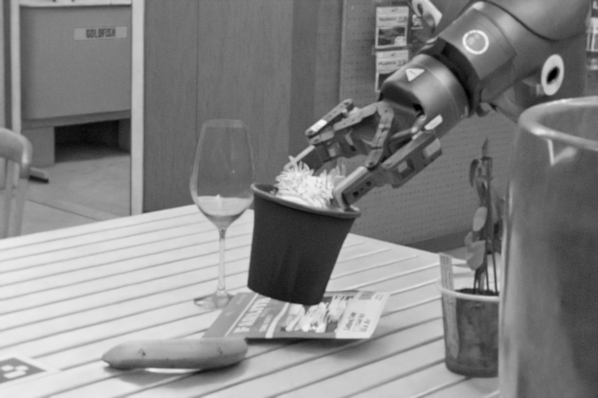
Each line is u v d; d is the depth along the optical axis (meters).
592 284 0.693
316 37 4.517
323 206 1.179
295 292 1.182
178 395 1.344
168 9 5.026
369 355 1.488
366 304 1.566
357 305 1.560
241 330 1.529
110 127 7.203
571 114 0.859
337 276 1.816
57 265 1.816
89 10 6.533
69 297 1.671
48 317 1.586
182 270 1.813
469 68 1.214
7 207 3.058
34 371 1.398
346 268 1.854
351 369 1.449
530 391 0.748
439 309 1.674
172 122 5.093
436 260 1.916
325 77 4.579
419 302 1.704
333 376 1.428
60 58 6.455
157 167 5.189
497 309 1.404
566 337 0.712
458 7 1.484
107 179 6.351
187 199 5.089
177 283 1.749
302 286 1.183
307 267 1.178
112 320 1.592
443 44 1.217
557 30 1.259
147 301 1.664
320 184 1.190
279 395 1.366
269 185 1.240
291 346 1.509
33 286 1.712
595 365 0.698
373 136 1.214
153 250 1.915
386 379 1.414
